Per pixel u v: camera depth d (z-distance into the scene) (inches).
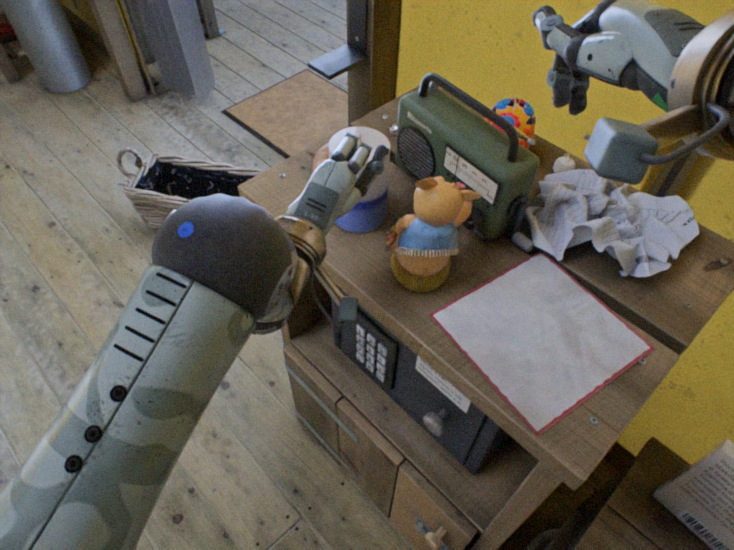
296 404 47.43
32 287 62.92
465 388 22.55
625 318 25.17
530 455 35.38
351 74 40.97
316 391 39.80
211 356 10.04
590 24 12.04
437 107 26.32
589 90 31.90
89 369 9.82
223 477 49.60
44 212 70.67
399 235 24.60
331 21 104.41
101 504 8.92
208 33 98.25
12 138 80.25
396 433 36.18
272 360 57.35
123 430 9.19
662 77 10.00
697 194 30.44
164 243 10.23
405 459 35.78
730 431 38.05
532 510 25.59
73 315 60.57
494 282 25.36
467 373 22.37
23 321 59.94
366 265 25.96
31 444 51.25
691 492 28.82
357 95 41.85
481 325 23.82
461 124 25.48
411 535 42.59
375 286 25.16
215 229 10.04
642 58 10.38
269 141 80.23
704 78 8.76
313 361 39.53
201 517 47.38
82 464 8.92
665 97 10.07
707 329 34.87
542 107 34.94
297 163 30.63
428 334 23.54
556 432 20.82
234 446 51.44
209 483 49.24
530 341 23.34
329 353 39.97
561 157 30.27
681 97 9.14
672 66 9.85
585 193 28.38
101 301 61.84
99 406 9.25
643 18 10.65
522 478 34.43
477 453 32.02
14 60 88.06
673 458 33.17
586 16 12.15
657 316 24.34
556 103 13.68
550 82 13.76
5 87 88.59
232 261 10.01
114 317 60.49
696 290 25.31
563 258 26.44
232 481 49.38
